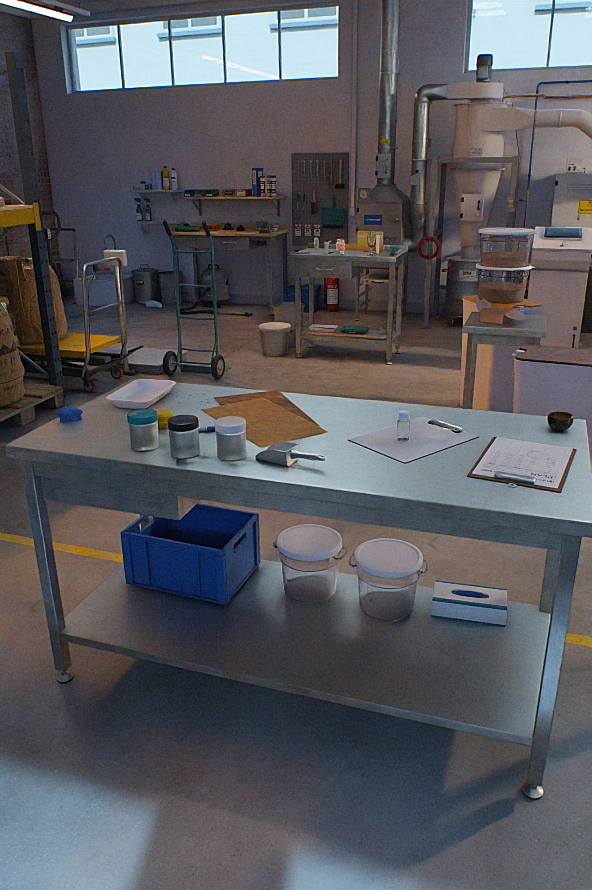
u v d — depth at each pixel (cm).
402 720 221.0
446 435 208.9
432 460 192.3
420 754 208.1
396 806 191.2
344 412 230.1
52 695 233.3
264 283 863.7
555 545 166.1
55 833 184.4
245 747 211.6
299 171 800.9
